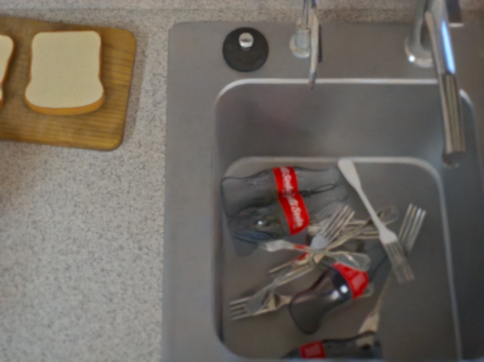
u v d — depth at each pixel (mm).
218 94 1491
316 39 1337
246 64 1505
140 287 1359
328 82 1501
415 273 1542
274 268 1542
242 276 1544
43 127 1454
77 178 1434
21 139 1452
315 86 1507
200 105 1482
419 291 1529
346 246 1564
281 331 1503
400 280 1495
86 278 1366
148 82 1505
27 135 1448
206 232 1390
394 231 1574
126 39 1521
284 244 1545
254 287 1535
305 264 1548
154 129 1469
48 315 1343
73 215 1408
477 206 1440
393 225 1579
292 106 1541
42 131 1451
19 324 1337
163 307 1342
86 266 1373
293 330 1504
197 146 1451
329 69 1507
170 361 1308
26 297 1354
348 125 1573
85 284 1362
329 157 1630
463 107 1498
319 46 1483
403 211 1589
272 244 1554
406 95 1520
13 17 1561
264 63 1512
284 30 1540
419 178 1615
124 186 1428
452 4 1331
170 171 1433
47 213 1410
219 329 1452
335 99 1528
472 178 1466
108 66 1500
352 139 1598
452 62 1359
